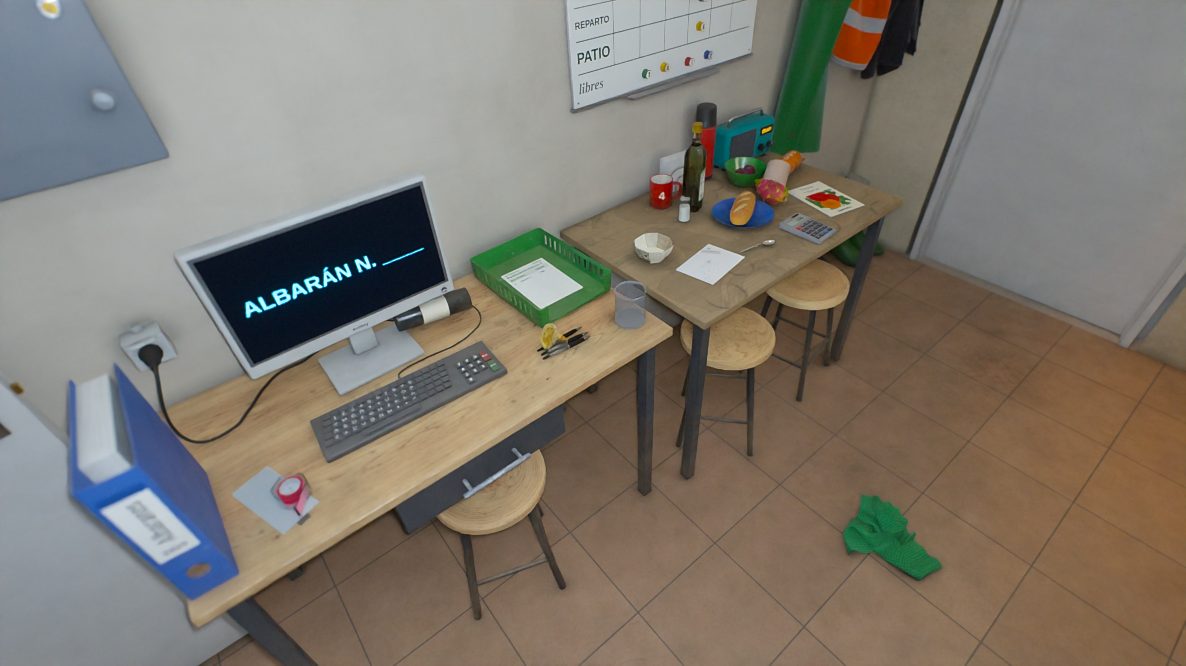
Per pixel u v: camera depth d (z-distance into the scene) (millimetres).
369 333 1399
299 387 1348
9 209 991
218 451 1208
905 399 2194
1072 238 2385
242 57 1097
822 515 1832
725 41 1900
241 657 1580
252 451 1204
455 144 1469
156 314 1217
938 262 2889
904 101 2619
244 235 1077
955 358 2353
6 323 1064
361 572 1756
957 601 1607
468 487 1205
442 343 1447
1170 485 1857
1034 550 1710
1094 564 1670
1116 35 2014
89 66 898
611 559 1750
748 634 1565
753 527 1811
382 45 1245
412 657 1560
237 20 1065
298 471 1158
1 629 1176
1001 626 1551
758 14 1956
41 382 1144
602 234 1808
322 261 1193
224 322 1126
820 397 2222
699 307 1497
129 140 972
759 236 1755
